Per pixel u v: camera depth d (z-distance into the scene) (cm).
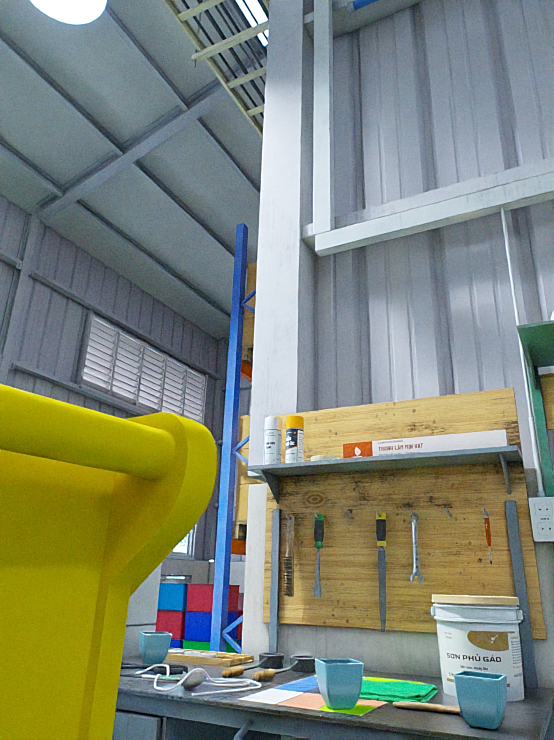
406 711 120.2
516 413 179.6
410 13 284.9
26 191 827.9
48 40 658.0
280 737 175.3
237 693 134.5
